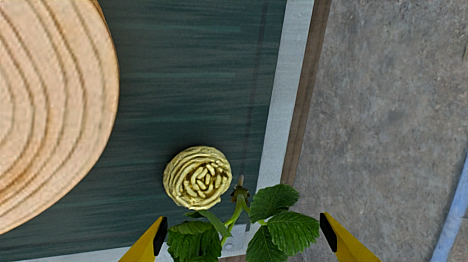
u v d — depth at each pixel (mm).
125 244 367
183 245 225
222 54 316
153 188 351
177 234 224
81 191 332
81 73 261
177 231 213
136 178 341
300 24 329
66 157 282
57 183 289
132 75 303
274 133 368
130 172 337
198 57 312
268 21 316
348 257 185
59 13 242
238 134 352
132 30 289
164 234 230
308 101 395
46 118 267
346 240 194
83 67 260
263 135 360
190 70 314
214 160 327
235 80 329
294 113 396
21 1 234
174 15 293
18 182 280
